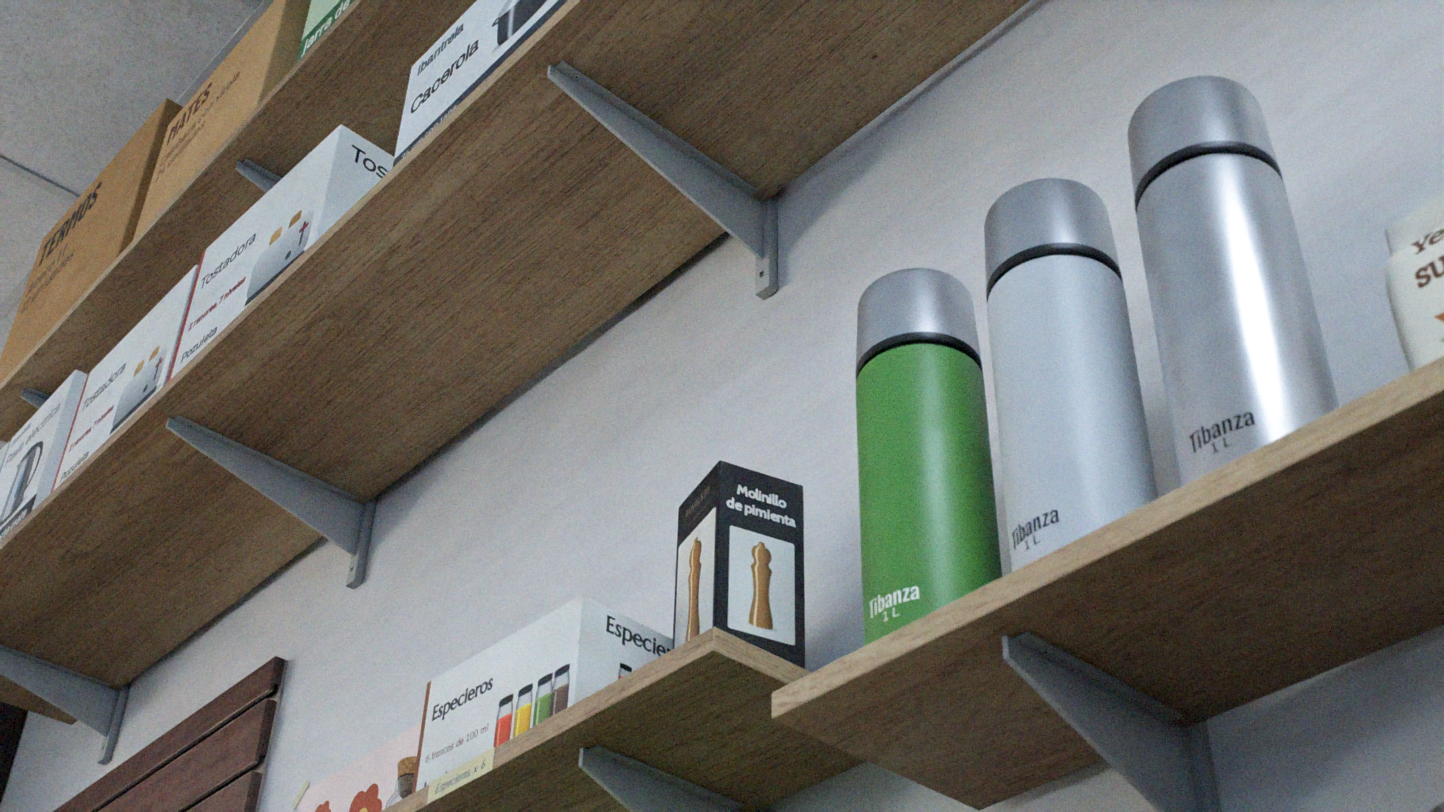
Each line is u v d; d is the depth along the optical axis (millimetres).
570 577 1700
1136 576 905
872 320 1193
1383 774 943
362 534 2100
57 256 2778
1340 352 1089
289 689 2099
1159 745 1011
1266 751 1005
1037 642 956
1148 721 1015
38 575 2278
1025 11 1518
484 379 1928
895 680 999
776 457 1517
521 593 1762
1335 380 1083
